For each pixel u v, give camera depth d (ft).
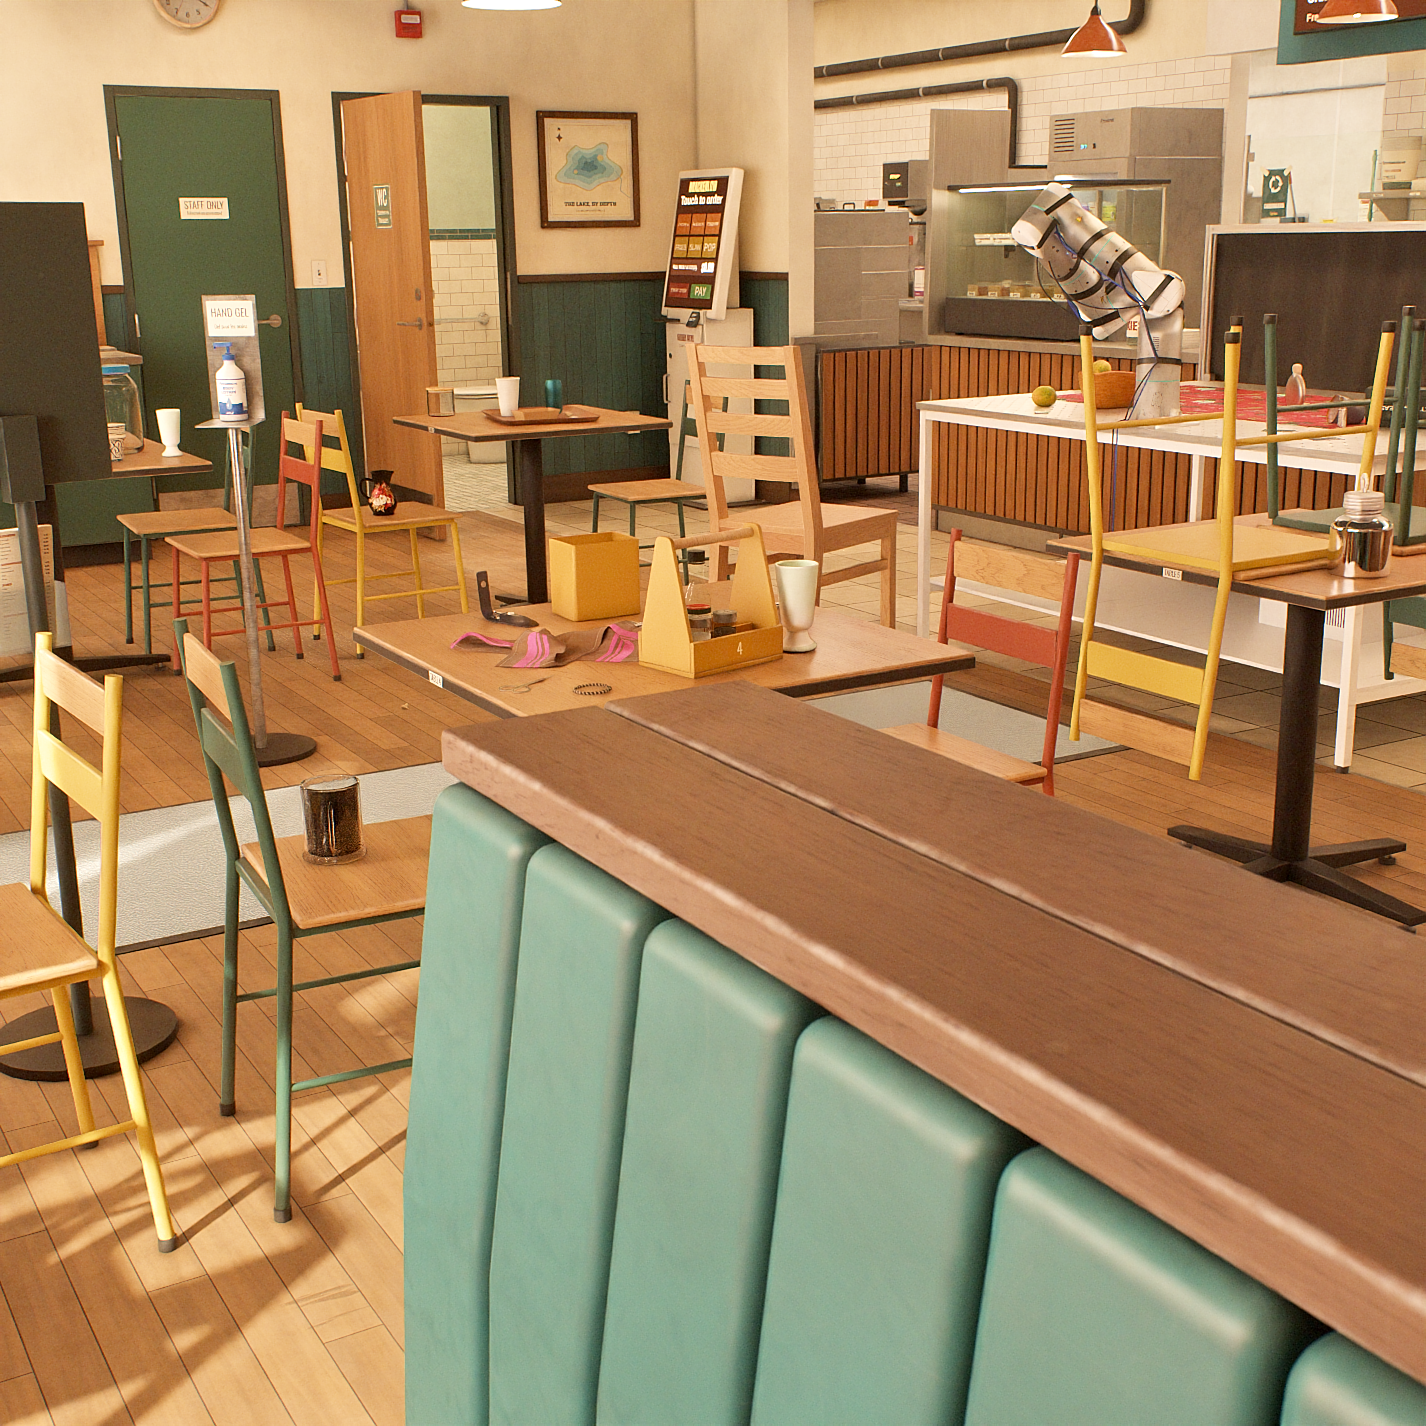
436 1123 3.816
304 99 28.530
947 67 40.980
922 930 2.708
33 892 9.151
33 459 10.029
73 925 10.674
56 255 10.041
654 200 31.906
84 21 26.733
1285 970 2.547
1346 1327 1.869
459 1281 3.731
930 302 27.747
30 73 26.518
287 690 19.207
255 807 8.431
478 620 10.520
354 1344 7.905
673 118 31.761
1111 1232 2.127
